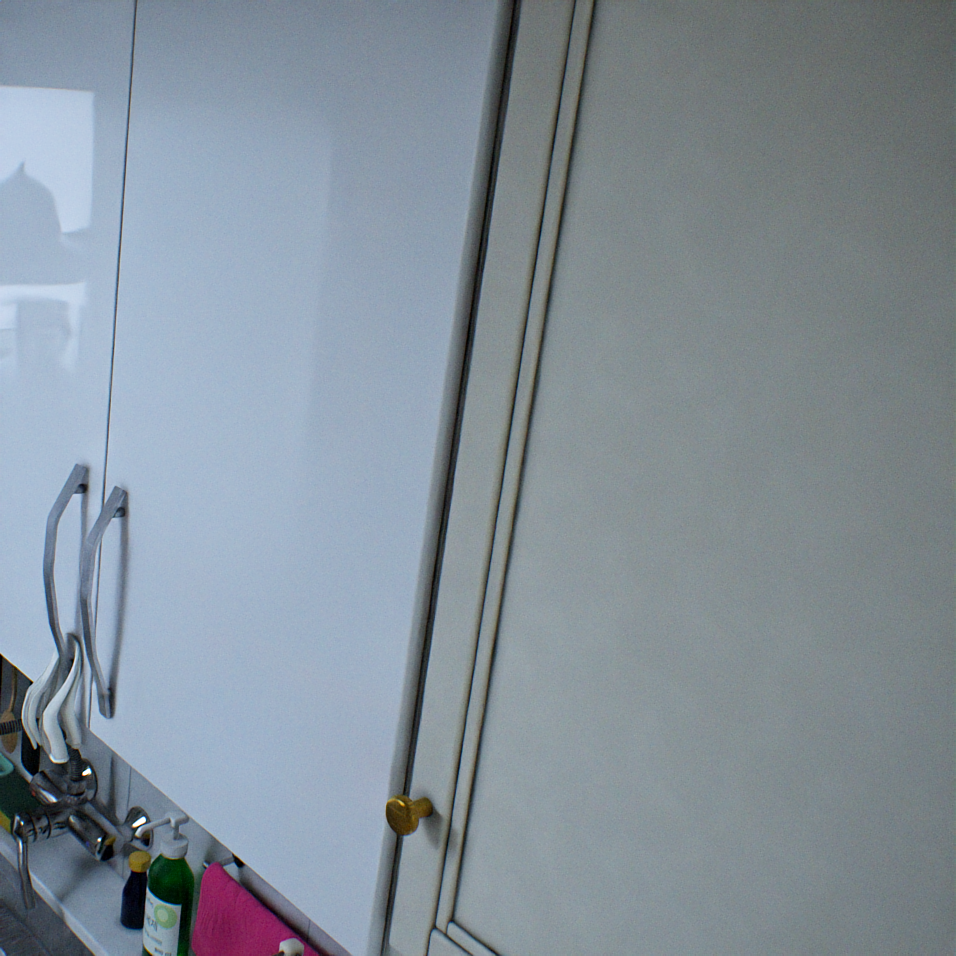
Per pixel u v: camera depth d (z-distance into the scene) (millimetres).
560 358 873
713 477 793
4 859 2052
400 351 980
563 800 909
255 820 1182
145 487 1268
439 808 990
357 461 1029
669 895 848
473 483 930
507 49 897
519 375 894
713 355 784
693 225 786
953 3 660
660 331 811
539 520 901
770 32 736
